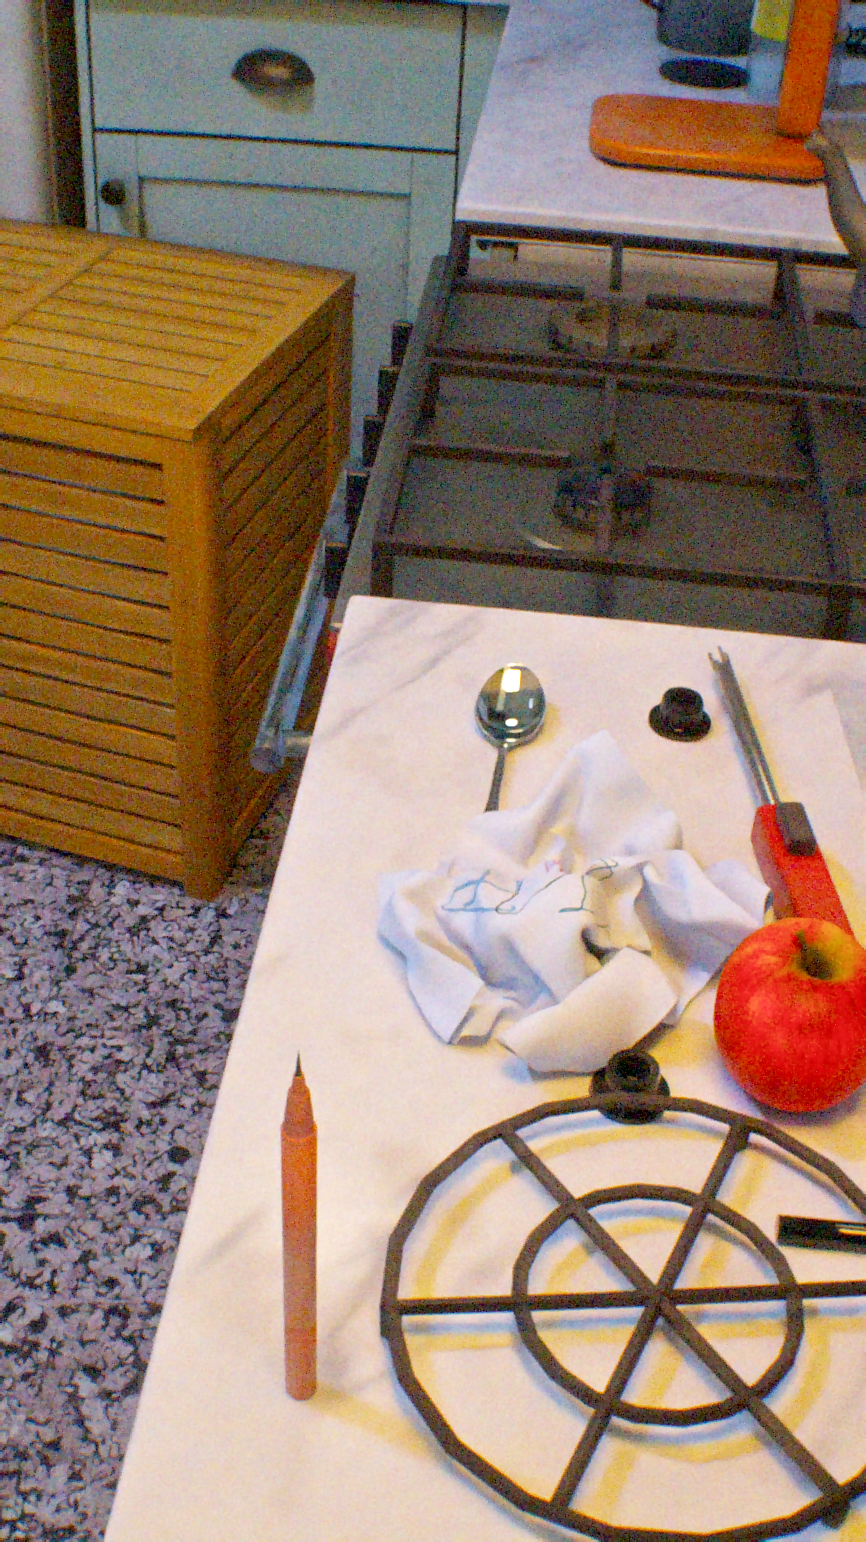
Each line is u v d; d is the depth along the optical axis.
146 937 1.988
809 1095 0.623
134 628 1.840
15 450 1.755
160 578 1.791
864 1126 0.644
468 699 0.848
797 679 0.874
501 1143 0.631
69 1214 1.678
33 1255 1.637
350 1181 0.615
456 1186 0.615
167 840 2.007
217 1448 0.530
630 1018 0.655
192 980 1.937
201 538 1.752
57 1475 1.458
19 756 2.020
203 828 1.971
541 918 0.656
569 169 1.471
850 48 1.836
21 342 1.812
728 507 1.083
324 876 0.742
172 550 1.759
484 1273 0.586
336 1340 0.563
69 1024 1.877
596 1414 0.528
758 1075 0.625
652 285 1.364
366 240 2.267
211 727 1.904
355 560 1.013
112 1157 1.736
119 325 1.856
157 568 1.784
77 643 1.878
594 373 1.134
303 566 2.080
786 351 1.276
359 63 2.119
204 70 2.142
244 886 2.065
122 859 2.045
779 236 1.378
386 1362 0.557
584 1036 0.646
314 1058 0.660
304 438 1.979
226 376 1.758
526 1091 0.652
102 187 2.219
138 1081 1.817
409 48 2.101
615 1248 0.578
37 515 1.801
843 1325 0.574
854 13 1.981
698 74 1.702
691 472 1.039
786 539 1.055
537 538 1.038
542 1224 0.584
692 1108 0.630
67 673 1.908
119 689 1.897
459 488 1.087
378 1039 0.669
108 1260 1.638
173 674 1.854
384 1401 0.546
